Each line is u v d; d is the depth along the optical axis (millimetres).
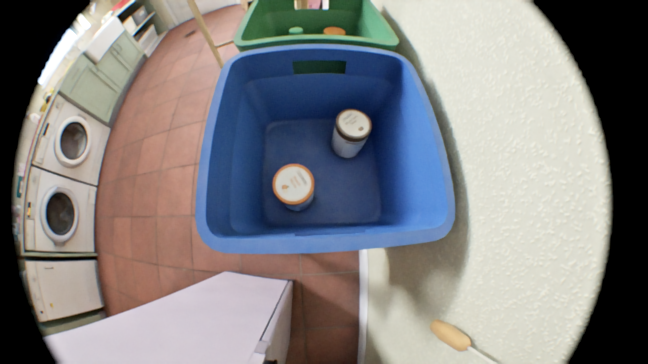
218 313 382
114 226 871
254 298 537
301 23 406
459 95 196
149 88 1050
